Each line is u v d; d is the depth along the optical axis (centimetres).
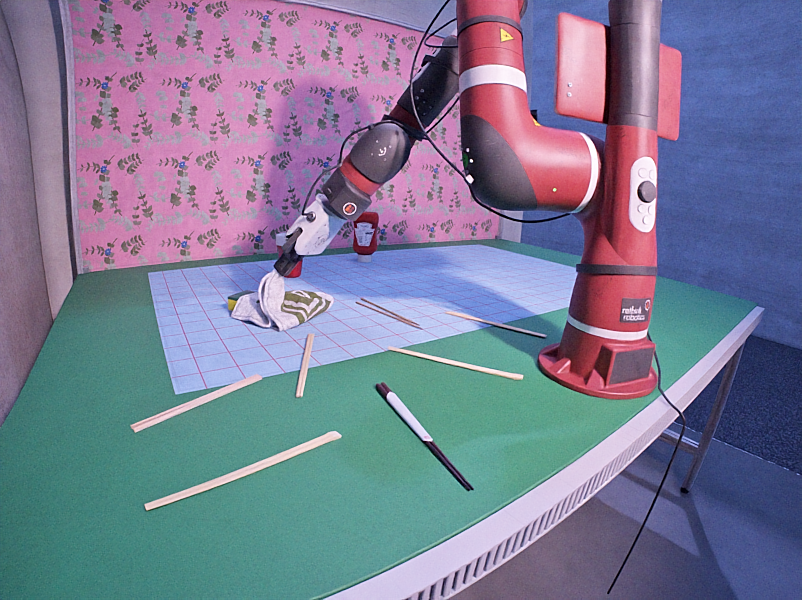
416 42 160.0
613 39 51.4
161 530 29.5
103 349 62.4
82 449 37.3
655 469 155.6
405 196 177.5
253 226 143.6
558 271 143.3
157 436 42.5
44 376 50.6
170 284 103.7
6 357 64.1
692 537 115.5
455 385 60.5
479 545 32.1
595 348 59.6
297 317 78.7
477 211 203.9
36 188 103.3
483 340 78.0
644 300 56.7
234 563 27.8
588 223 62.8
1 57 81.7
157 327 74.5
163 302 89.0
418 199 181.8
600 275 58.4
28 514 28.0
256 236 145.2
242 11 118.5
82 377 52.3
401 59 158.5
